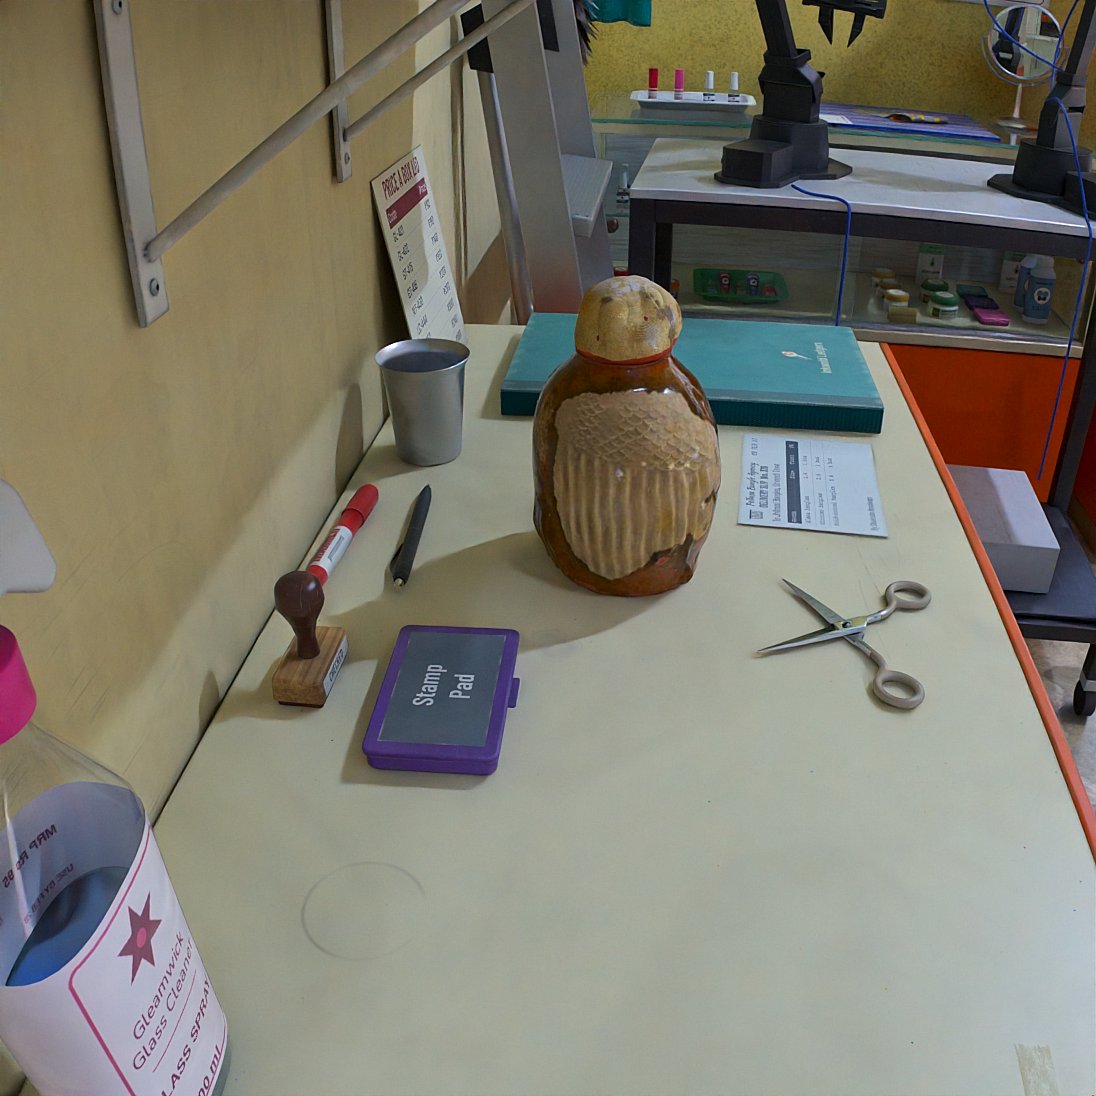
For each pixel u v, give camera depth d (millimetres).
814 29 2158
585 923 427
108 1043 271
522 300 1197
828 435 836
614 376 575
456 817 479
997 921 421
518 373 882
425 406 753
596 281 1534
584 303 577
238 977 398
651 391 574
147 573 465
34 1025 252
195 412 506
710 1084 360
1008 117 2074
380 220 789
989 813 477
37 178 347
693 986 399
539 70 1030
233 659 573
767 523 710
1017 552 1785
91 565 414
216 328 523
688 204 1481
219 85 492
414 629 582
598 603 630
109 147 395
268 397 605
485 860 457
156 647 477
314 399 688
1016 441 2172
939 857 454
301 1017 383
